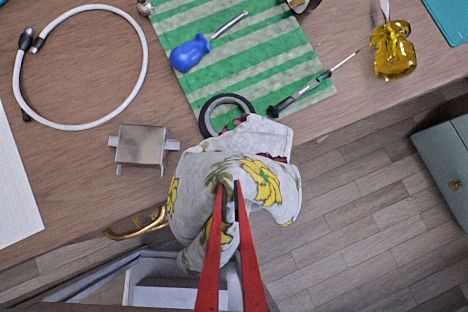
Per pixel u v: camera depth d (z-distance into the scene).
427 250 1.048
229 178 0.162
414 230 1.062
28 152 0.327
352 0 0.377
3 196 0.315
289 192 0.259
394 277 1.026
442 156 0.966
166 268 0.876
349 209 1.073
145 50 0.349
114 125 0.335
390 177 1.101
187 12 0.364
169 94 0.345
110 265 0.653
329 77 0.349
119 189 0.320
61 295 0.453
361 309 1.003
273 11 0.367
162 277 0.871
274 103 0.341
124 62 0.352
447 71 0.359
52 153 0.327
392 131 1.139
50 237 0.308
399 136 1.136
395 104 0.350
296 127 0.340
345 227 1.059
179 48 0.322
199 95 0.341
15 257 0.303
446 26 0.370
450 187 0.944
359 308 1.003
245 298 0.089
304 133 0.338
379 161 1.113
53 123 0.327
